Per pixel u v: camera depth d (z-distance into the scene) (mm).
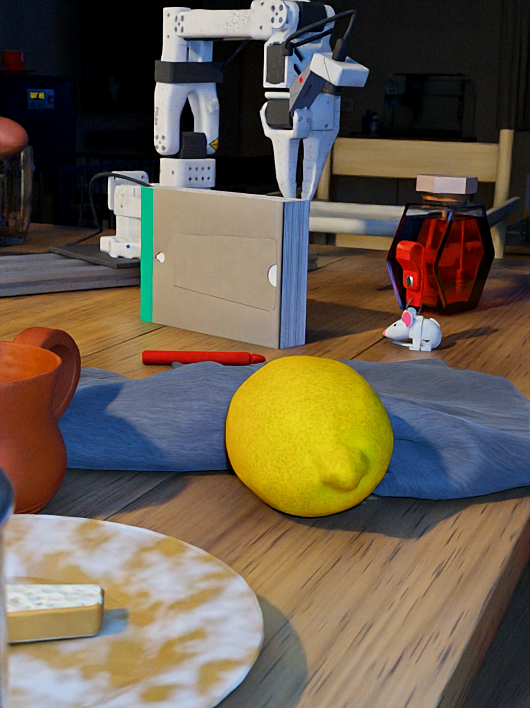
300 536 514
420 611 442
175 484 579
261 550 497
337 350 900
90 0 5122
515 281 1280
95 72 5228
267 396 517
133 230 1218
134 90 5586
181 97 1134
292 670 393
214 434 583
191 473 596
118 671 374
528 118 6338
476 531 526
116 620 411
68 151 4173
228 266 920
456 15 6485
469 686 432
